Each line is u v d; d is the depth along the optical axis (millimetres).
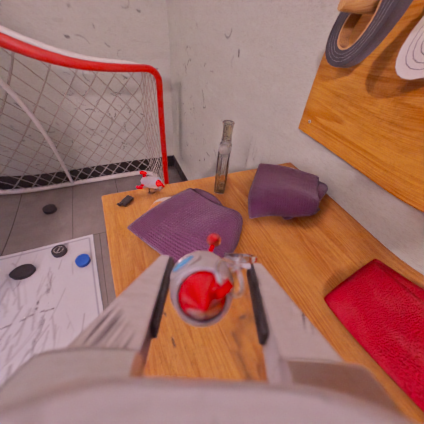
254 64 690
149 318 63
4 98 1116
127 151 1739
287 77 582
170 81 1528
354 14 362
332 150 487
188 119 1372
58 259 1222
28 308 1041
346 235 452
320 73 468
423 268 404
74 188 1653
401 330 307
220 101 949
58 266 1192
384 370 283
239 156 907
